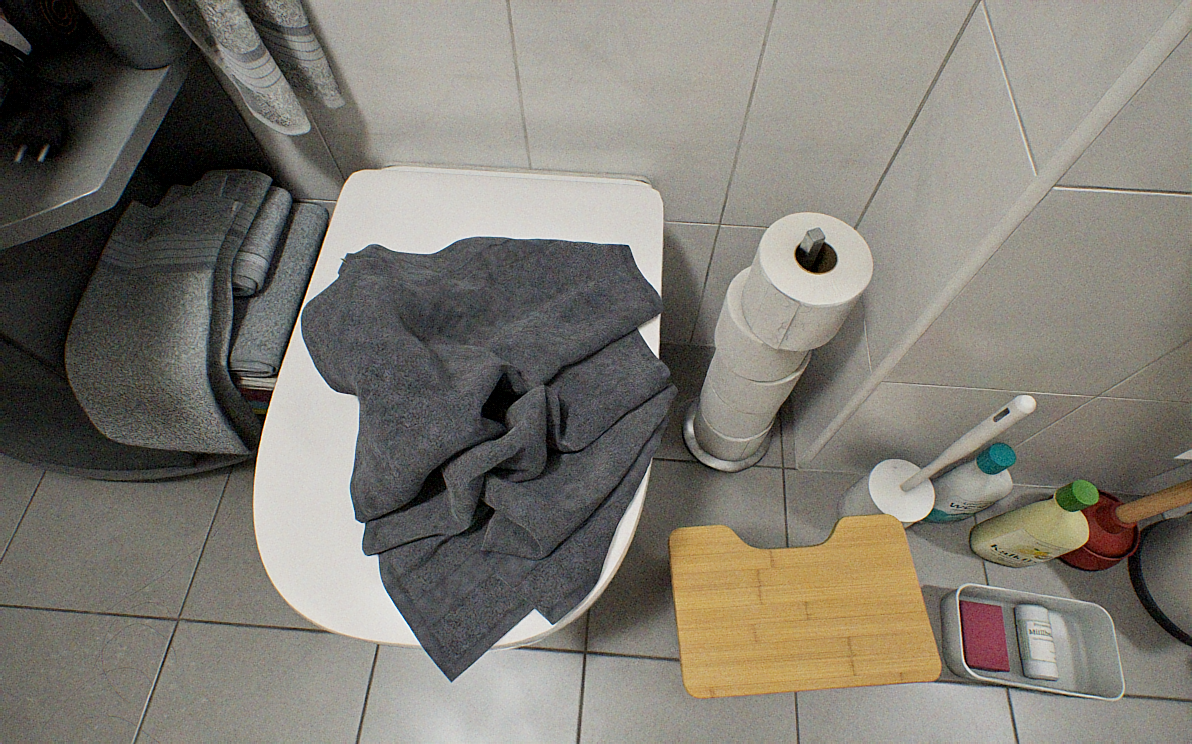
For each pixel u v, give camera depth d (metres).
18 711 0.900
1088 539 0.933
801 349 0.708
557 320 0.639
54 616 0.958
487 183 0.747
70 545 1.005
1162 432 0.842
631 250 0.705
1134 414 0.802
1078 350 0.679
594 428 0.576
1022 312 0.625
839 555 0.825
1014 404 0.648
